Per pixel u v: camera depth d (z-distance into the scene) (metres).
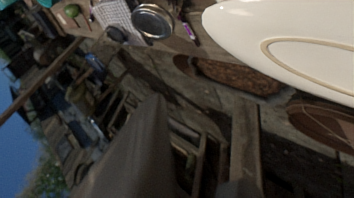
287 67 0.150
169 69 1.602
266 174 1.469
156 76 1.863
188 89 1.571
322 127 0.631
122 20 0.384
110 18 0.423
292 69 0.148
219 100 1.358
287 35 0.137
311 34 0.126
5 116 1.613
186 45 0.360
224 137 1.602
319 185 1.130
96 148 2.848
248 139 0.603
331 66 0.129
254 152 0.568
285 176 1.314
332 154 0.942
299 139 1.036
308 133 0.632
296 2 0.128
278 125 1.087
